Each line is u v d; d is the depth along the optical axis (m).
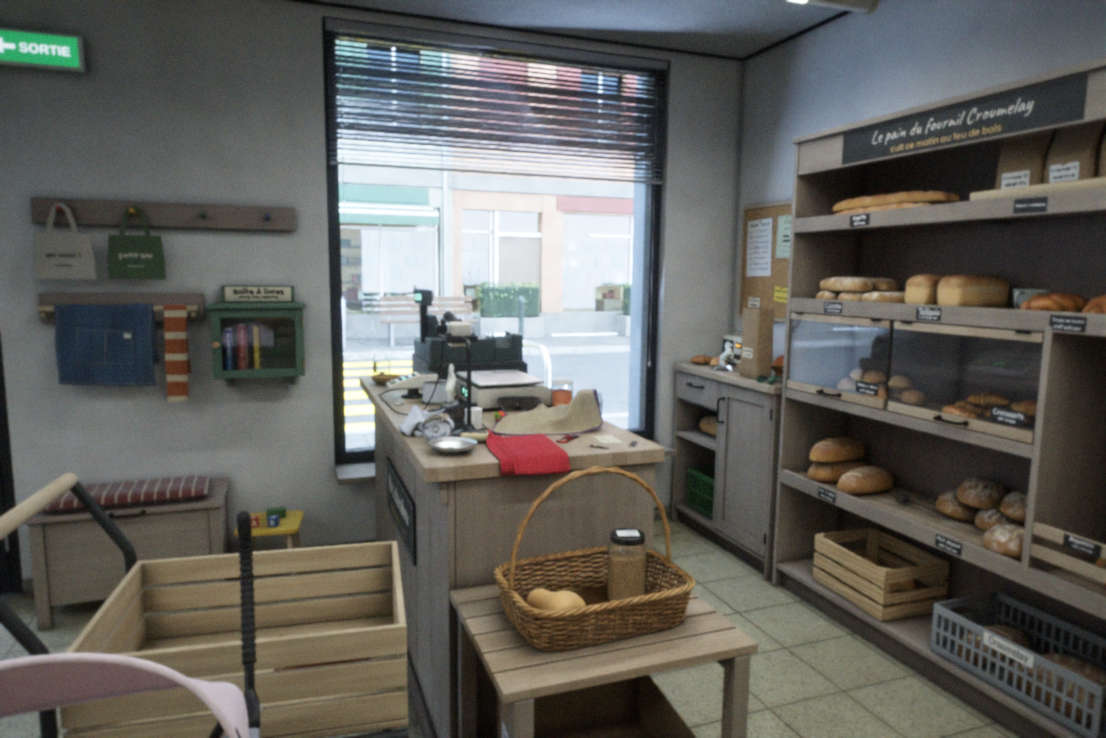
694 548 3.678
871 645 2.728
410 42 3.364
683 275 3.975
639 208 4.176
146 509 2.828
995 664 2.378
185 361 3.036
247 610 1.071
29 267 2.924
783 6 3.146
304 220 3.263
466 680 1.795
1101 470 2.176
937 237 2.780
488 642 1.537
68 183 2.935
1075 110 1.948
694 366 3.845
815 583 3.014
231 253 3.176
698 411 4.049
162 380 3.144
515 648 1.514
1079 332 1.956
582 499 1.891
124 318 2.940
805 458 3.203
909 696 2.399
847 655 2.654
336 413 3.478
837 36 3.275
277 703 1.294
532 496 1.840
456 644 1.820
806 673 2.531
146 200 3.038
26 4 2.813
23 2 2.809
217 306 2.947
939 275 2.543
